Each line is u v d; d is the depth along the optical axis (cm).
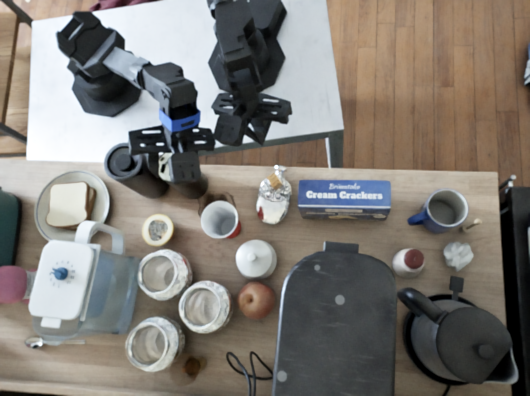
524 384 92.7
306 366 67.8
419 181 103.1
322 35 125.2
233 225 106.1
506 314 103.0
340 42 211.2
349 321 68.5
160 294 95.9
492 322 75.2
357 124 200.0
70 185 111.0
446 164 190.3
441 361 75.9
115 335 103.6
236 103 79.3
